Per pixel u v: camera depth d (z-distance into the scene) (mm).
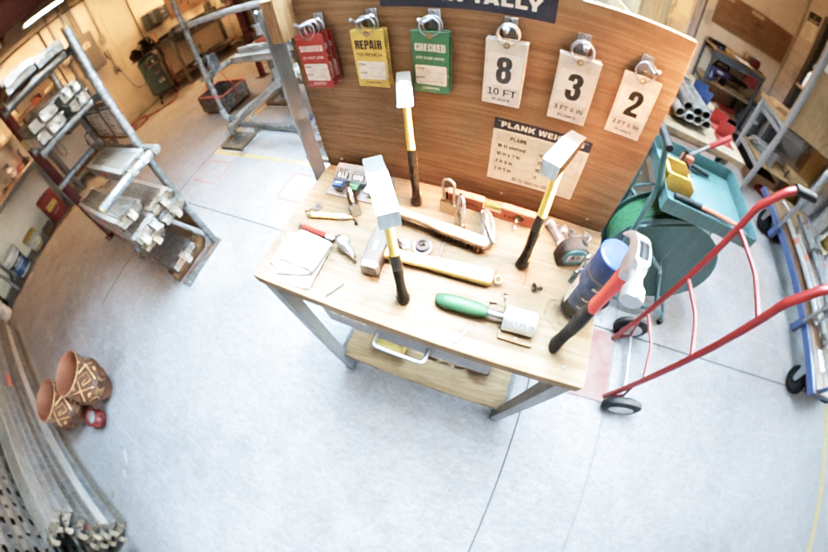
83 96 756
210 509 1117
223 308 1688
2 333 1360
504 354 576
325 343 1135
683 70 314
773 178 2030
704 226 788
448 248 701
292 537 1072
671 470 1051
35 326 1717
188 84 3777
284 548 1041
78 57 648
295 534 1080
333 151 823
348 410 1379
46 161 1303
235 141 2489
